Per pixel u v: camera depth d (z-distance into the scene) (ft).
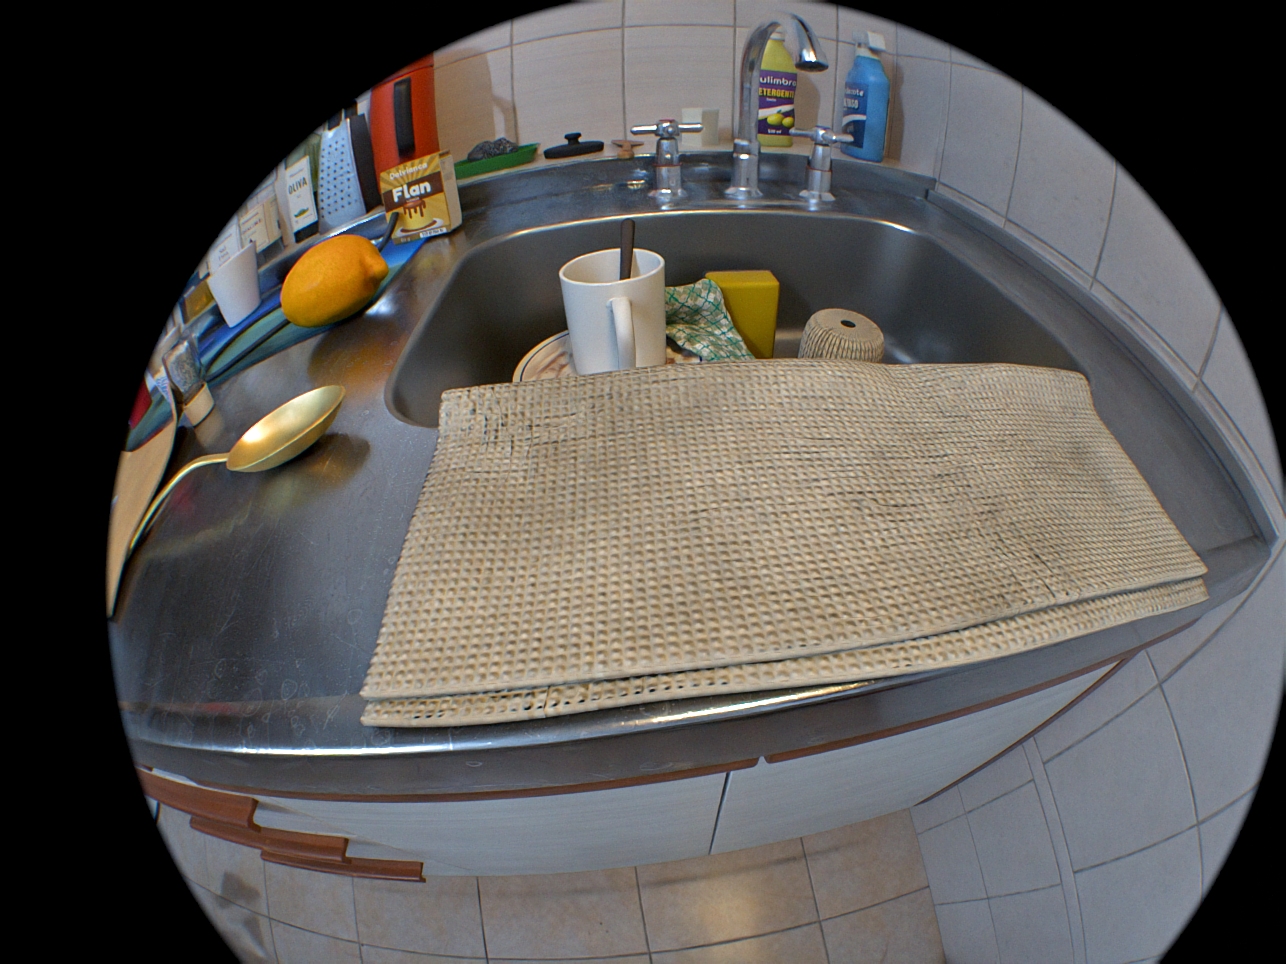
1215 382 0.692
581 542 0.535
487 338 1.349
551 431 0.636
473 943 2.452
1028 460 0.633
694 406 0.658
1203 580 0.522
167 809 2.378
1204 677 0.889
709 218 1.338
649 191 1.481
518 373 1.318
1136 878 1.045
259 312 1.219
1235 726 0.726
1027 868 1.734
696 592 0.493
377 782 0.468
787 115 1.534
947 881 2.462
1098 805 1.339
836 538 0.540
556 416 0.644
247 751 0.384
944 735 1.212
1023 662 0.494
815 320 1.348
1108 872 1.209
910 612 0.462
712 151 1.496
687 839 1.847
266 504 0.606
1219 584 0.532
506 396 0.637
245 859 2.427
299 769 0.421
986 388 0.704
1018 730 1.511
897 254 1.444
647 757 0.488
